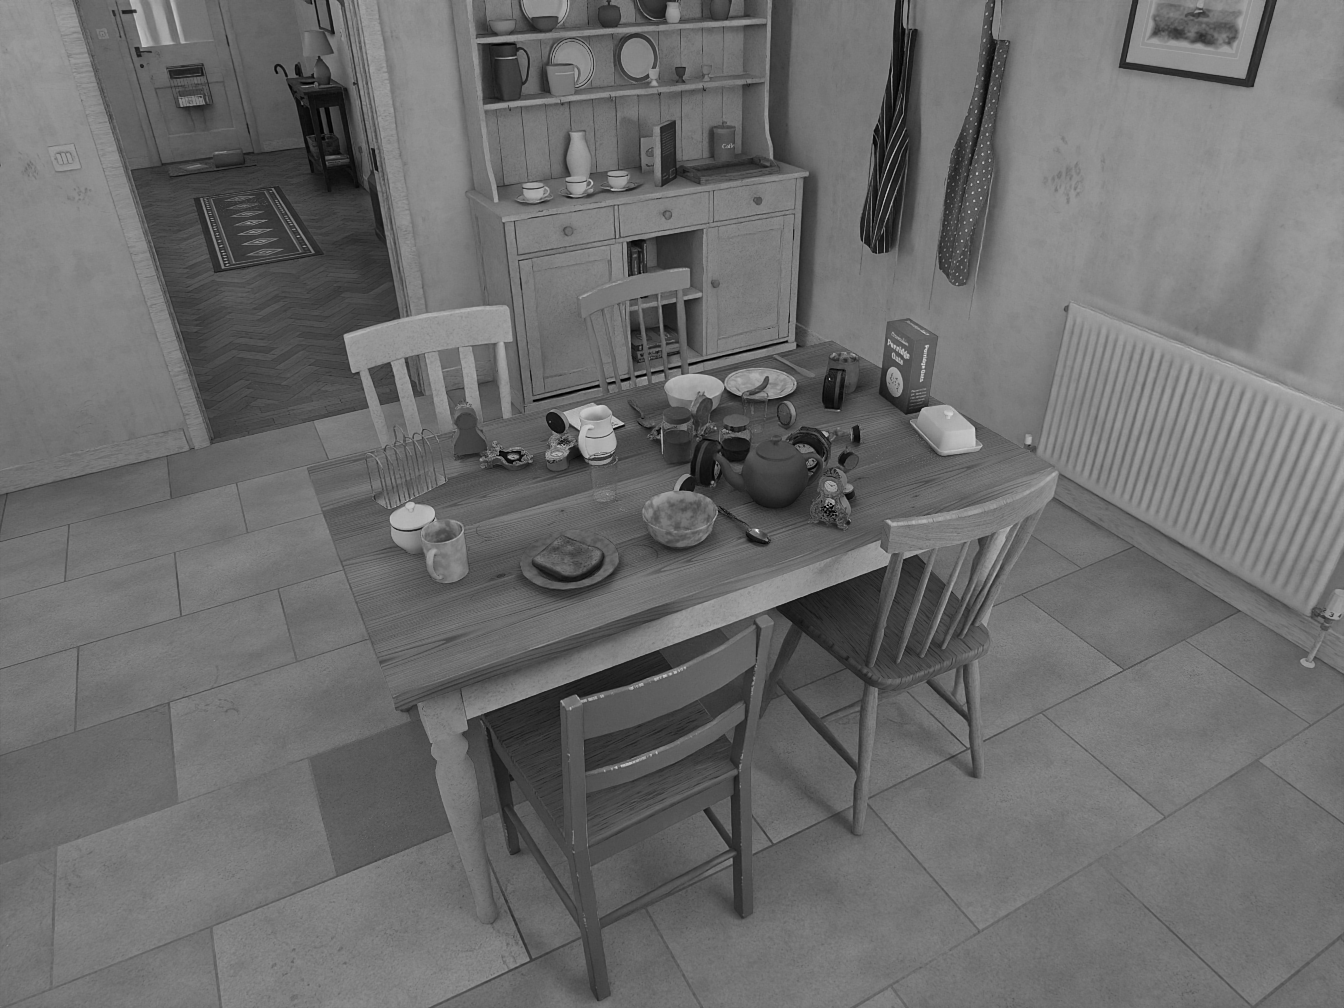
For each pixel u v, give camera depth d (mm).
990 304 3370
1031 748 2322
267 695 2534
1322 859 2014
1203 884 1974
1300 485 2437
